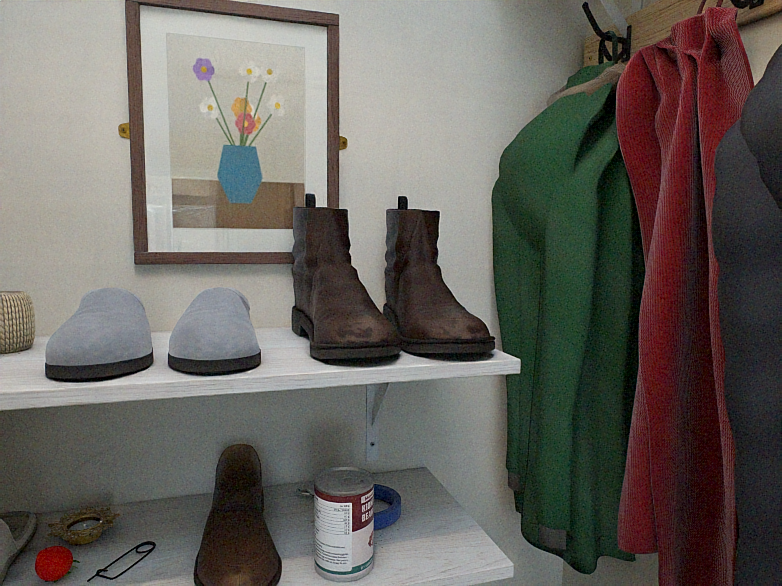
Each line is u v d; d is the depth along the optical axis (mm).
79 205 798
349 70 890
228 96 835
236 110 841
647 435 708
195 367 581
